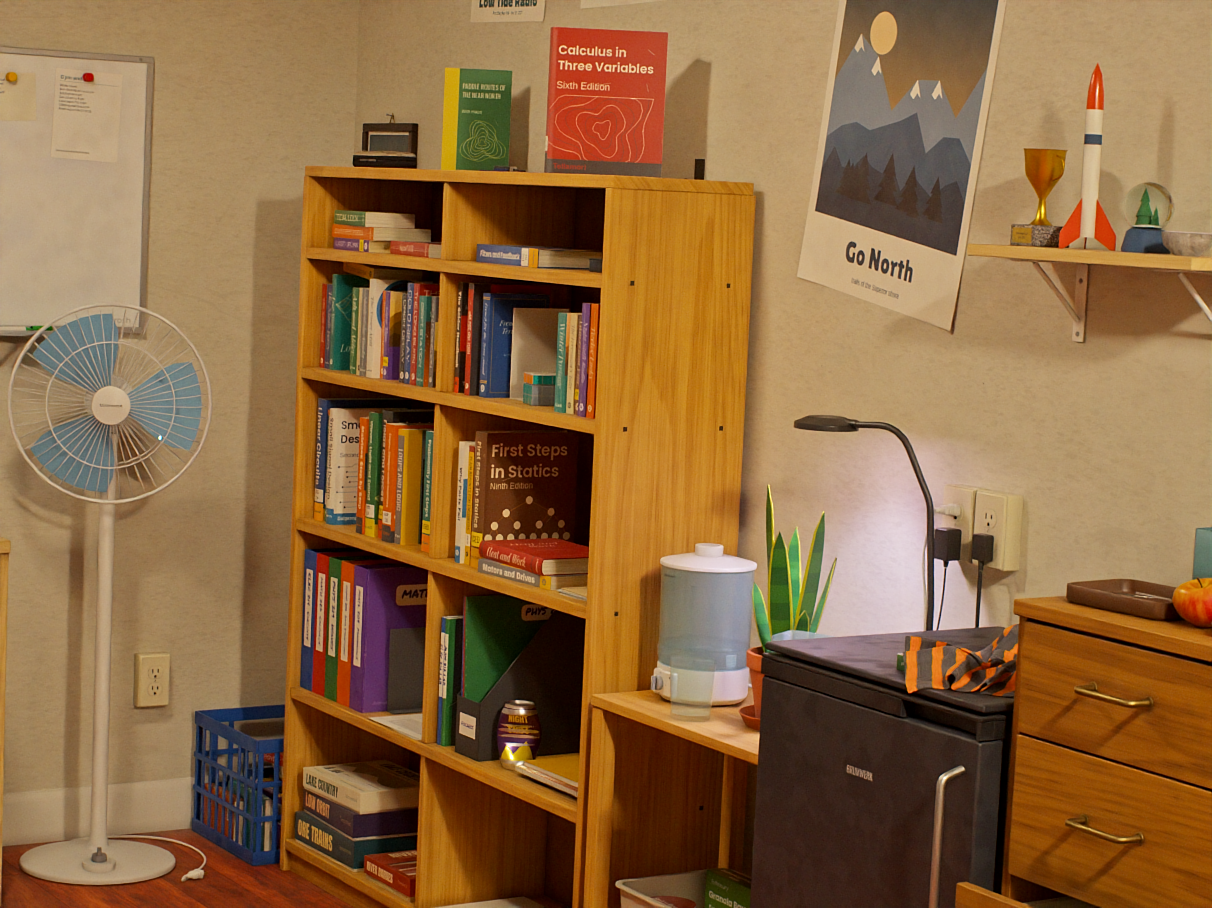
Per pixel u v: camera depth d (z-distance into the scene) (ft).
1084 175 11.899
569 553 15.166
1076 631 10.303
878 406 13.737
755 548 14.715
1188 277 11.778
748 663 13.452
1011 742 10.638
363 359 16.835
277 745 17.864
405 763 18.207
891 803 11.137
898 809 11.097
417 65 18.127
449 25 17.723
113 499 17.415
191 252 18.383
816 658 11.607
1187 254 11.303
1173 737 9.805
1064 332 12.493
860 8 13.817
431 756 15.920
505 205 15.931
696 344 14.467
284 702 19.176
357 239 16.950
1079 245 12.394
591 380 14.445
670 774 14.695
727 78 14.892
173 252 18.309
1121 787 10.050
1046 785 10.420
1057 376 12.539
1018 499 12.743
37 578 18.023
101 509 17.403
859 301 13.865
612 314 14.143
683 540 14.566
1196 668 9.698
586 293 16.111
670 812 14.724
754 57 14.662
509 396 15.639
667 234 14.281
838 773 11.457
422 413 16.726
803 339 14.299
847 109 13.928
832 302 14.069
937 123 13.280
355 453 17.325
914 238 13.454
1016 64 12.763
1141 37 12.015
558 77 14.842
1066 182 12.466
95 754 17.564
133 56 17.927
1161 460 11.942
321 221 17.393
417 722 16.633
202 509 18.647
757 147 14.648
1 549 16.271
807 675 11.645
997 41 12.878
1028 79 12.689
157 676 18.468
